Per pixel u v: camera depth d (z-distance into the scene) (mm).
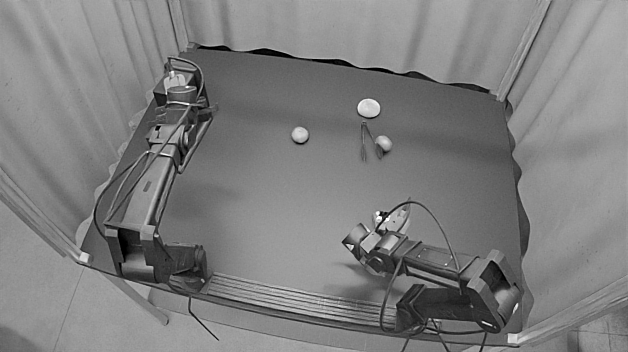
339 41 1398
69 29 838
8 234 1873
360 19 1277
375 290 996
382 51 1384
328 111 1321
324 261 1037
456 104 1361
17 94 701
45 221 822
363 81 1405
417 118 1316
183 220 1091
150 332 1656
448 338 924
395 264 759
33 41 708
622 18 674
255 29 1413
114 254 593
